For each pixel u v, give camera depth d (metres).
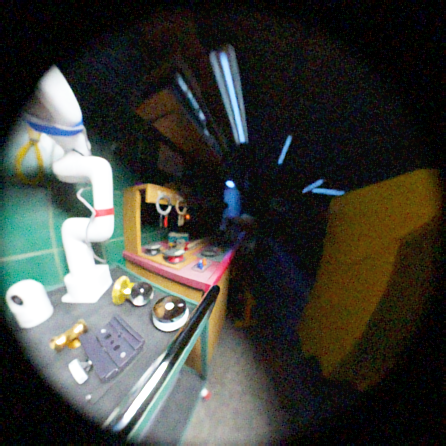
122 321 0.178
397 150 1.095
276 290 1.481
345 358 0.274
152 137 0.624
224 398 0.367
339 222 0.561
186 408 0.250
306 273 1.938
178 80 0.395
